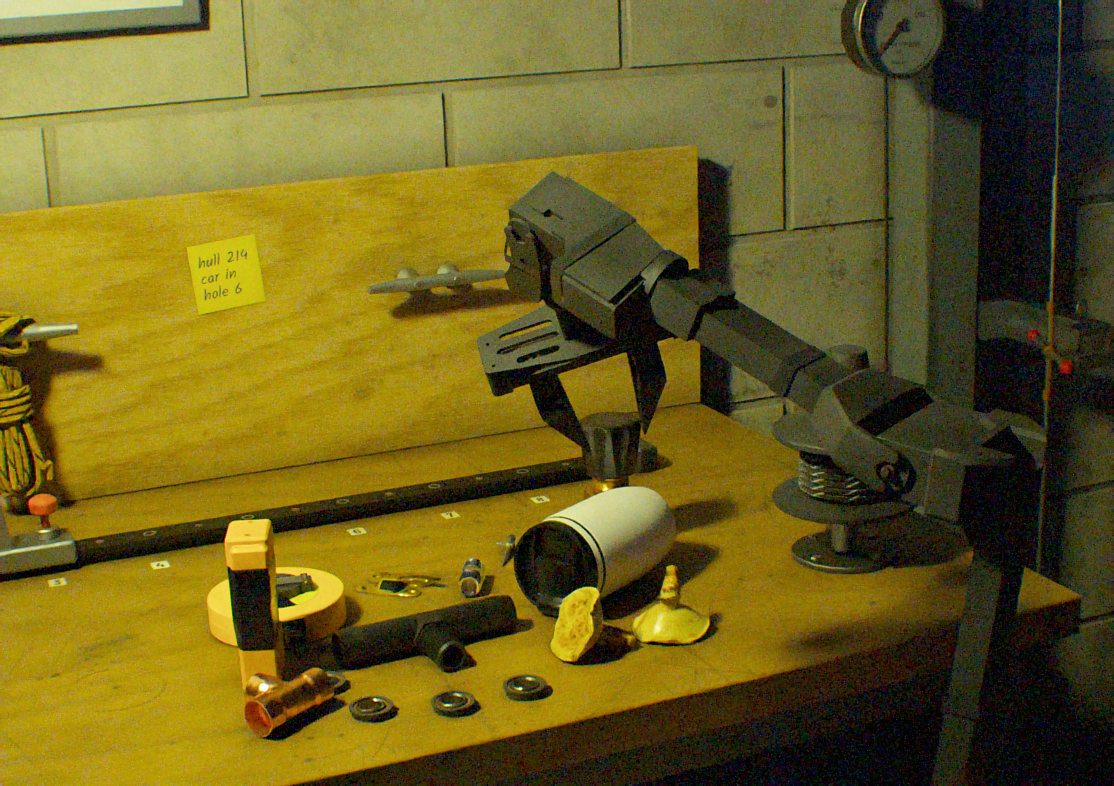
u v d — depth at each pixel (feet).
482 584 4.971
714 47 6.568
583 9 6.310
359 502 5.552
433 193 6.108
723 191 6.737
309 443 6.141
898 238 6.961
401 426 6.273
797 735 4.591
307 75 5.945
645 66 6.473
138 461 5.896
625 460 5.100
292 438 6.110
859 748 7.722
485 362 3.861
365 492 5.832
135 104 5.725
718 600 4.785
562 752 4.102
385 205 6.045
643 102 6.502
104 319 5.730
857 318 7.142
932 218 6.738
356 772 3.885
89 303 5.696
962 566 4.953
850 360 4.865
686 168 6.501
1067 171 7.428
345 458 6.220
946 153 6.693
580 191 3.599
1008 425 3.188
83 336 5.714
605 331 3.495
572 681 4.303
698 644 4.496
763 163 6.781
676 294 3.406
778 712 4.544
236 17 5.796
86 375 5.750
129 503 5.797
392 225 6.074
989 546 3.112
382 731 4.063
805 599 4.765
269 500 5.782
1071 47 7.293
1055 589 4.747
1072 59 7.296
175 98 5.777
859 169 6.971
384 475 6.008
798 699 4.361
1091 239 7.575
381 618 4.747
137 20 5.607
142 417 5.865
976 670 3.199
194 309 5.851
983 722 3.282
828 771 7.679
